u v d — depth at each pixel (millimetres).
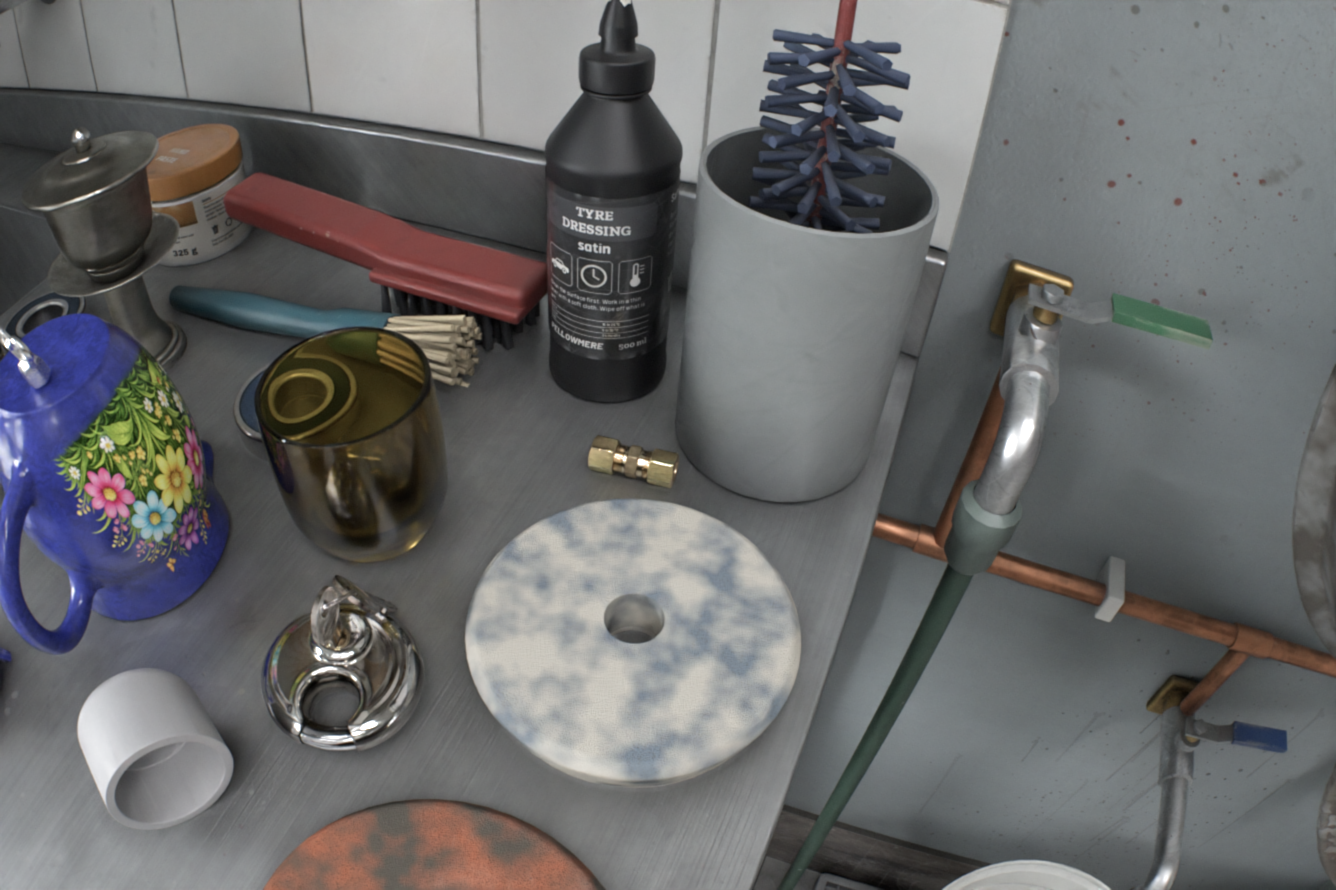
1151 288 433
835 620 371
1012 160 423
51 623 329
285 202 501
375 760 307
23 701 296
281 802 288
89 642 326
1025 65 386
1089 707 678
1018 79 393
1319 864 713
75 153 370
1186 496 507
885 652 729
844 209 412
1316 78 314
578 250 400
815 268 327
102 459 282
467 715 327
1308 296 387
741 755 322
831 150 317
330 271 544
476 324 463
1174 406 472
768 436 390
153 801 270
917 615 682
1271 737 530
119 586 324
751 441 396
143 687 261
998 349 501
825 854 1040
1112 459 515
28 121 693
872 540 647
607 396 458
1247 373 435
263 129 584
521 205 548
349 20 507
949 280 486
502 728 324
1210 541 520
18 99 677
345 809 290
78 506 281
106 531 294
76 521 284
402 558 381
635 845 292
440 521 398
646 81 360
